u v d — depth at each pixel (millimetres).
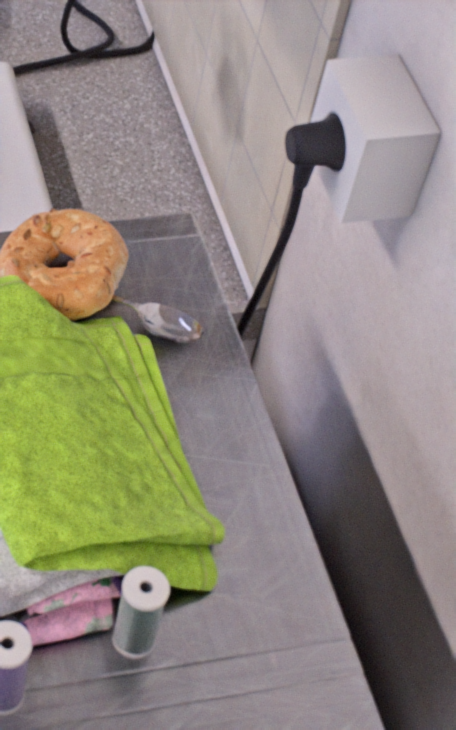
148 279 1059
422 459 1056
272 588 903
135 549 871
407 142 977
